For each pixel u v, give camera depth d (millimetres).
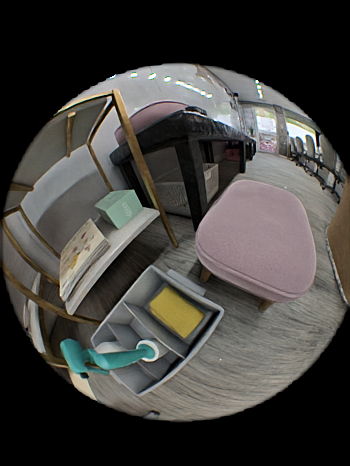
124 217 278
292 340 100
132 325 261
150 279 284
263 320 191
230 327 213
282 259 103
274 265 106
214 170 509
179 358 179
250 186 237
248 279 123
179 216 561
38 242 200
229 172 899
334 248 130
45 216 214
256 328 185
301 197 454
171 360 176
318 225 277
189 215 523
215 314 244
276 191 204
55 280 285
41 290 148
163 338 169
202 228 184
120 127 203
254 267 120
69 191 287
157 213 292
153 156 568
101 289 375
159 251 439
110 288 371
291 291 86
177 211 551
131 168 424
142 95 195
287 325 145
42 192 160
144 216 286
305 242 100
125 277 392
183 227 498
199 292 205
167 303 267
